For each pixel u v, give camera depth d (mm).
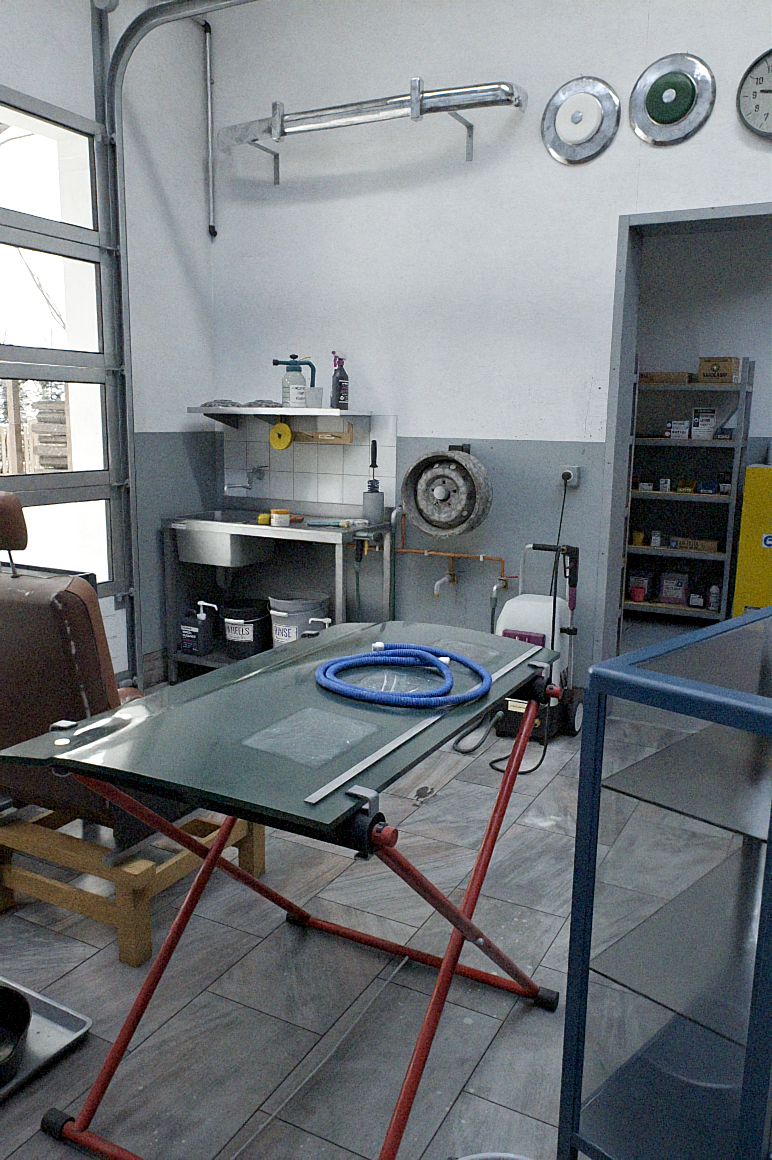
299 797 1273
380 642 1988
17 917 2493
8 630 2085
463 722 1628
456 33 3906
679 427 5935
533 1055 1986
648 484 6101
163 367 4459
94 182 3902
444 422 4225
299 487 4659
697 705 1289
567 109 3692
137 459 4364
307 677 1798
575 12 3664
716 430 6150
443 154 4020
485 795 3349
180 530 4465
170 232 4406
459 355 4137
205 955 2332
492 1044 2018
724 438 5824
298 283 4474
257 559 4494
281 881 2708
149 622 4557
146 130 4198
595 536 3974
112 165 3972
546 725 3565
